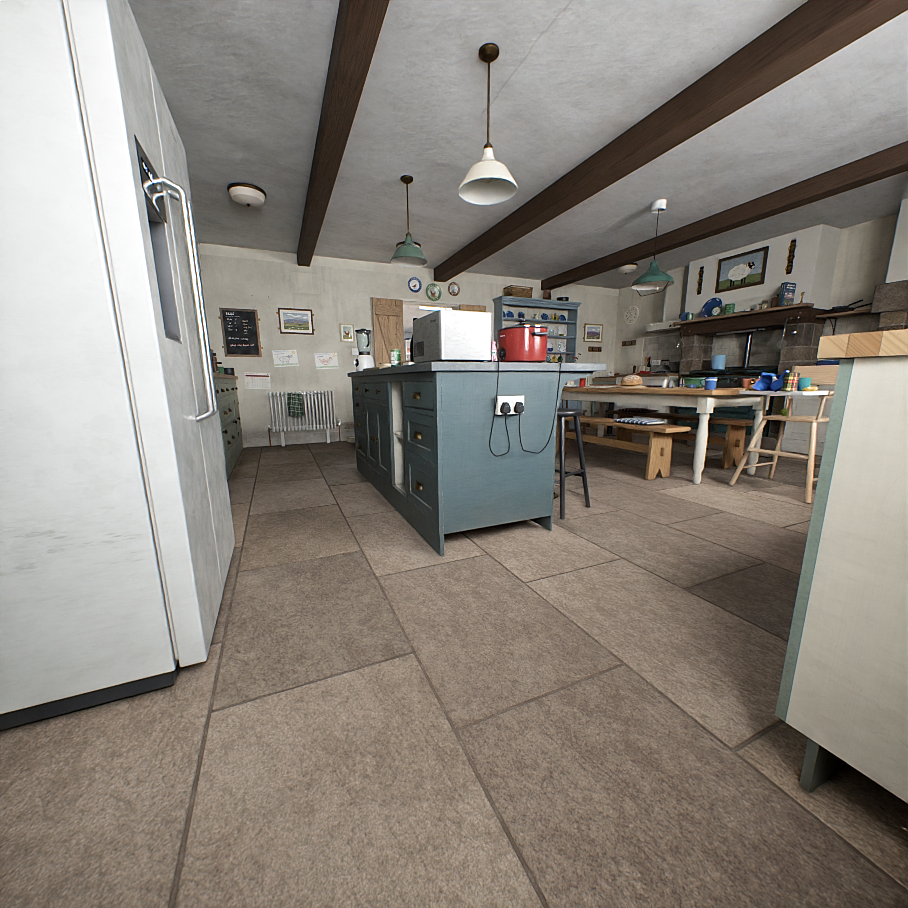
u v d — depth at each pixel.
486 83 2.179
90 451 0.923
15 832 0.750
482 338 1.811
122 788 0.830
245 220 3.981
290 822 0.762
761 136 2.682
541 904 0.640
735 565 1.789
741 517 2.402
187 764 0.880
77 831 0.751
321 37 1.877
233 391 4.593
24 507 0.893
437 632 1.334
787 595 1.539
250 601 1.534
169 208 1.204
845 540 0.717
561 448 2.388
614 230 4.351
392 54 1.976
